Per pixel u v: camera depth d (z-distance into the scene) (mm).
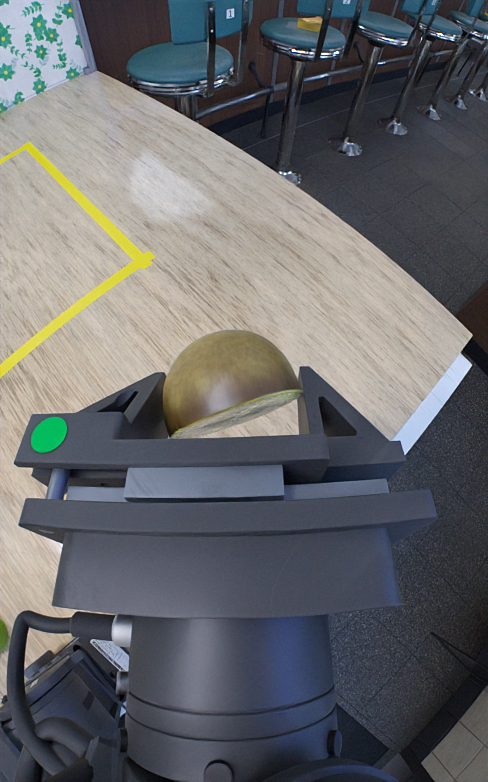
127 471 81
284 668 58
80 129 616
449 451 1263
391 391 461
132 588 63
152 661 60
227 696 53
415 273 1534
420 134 1996
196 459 78
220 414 100
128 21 911
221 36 651
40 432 83
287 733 50
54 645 327
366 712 934
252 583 64
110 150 591
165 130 620
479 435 1293
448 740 801
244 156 601
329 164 1757
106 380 437
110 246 508
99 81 697
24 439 82
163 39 1060
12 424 408
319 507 70
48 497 76
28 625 83
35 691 176
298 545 69
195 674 55
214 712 51
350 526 67
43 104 656
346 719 920
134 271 495
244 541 69
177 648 59
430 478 1223
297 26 937
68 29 585
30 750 54
